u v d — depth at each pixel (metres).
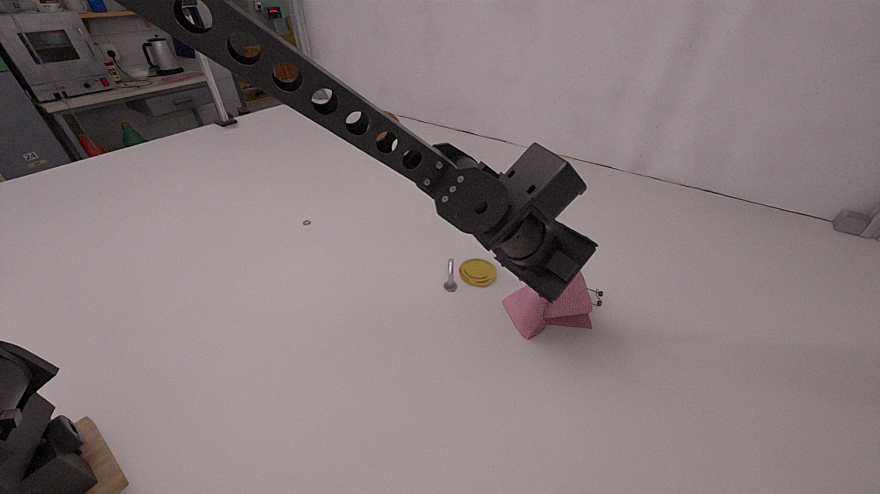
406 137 0.280
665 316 0.571
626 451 0.411
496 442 0.419
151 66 2.496
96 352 0.524
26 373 0.319
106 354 0.521
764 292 0.612
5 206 0.859
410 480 0.389
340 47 1.397
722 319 0.565
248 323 0.565
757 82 0.748
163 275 0.657
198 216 0.818
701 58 0.781
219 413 0.449
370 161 1.052
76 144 2.101
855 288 0.618
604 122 0.962
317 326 0.560
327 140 1.188
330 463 0.403
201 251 0.714
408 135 0.280
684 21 0.764
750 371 0.492
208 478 0.391
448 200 0.314
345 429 0.433
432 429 0.432
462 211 0.327
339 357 0.514
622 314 0.575
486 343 0.532
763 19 0.697
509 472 0.394
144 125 2.730
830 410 0.447
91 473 0.376
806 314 0.572
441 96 1.231
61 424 0.359
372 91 1.413
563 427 0.433
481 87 1.124
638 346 0.526
